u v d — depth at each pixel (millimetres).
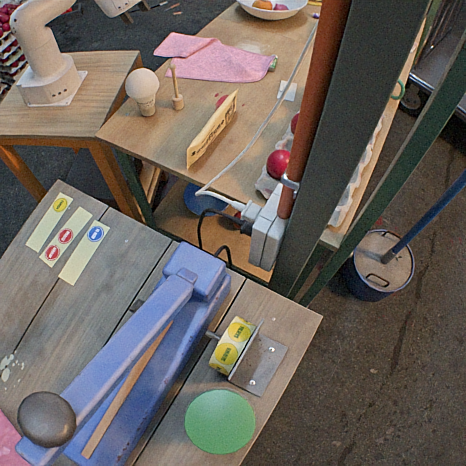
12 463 397
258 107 678
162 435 463
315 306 1284
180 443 459
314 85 249
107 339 515
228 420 360
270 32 779
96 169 1202
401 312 1272
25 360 496
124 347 346
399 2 148
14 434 424
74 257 561
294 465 1071
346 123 251
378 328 1251
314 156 303
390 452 1075
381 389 1167
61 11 635
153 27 1895
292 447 1097
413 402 1142
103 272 553
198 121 664
